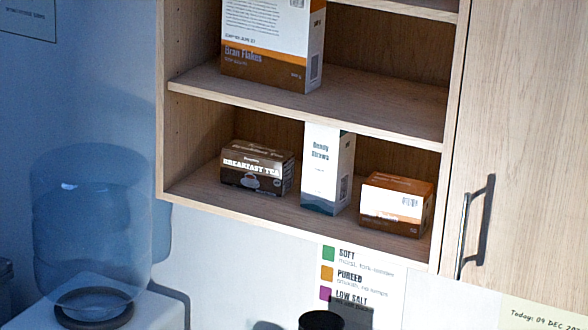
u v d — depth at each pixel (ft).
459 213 6.360
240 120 7.978
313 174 7.047
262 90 6.940
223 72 7.158
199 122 7.522
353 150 7.098
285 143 7.873
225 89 6.922
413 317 8.030
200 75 7.136
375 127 6.467
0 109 9.140
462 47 5.998
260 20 6.883
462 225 6.215
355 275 8.117
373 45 7.294
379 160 7.578
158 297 8.818
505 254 6.320
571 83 5.796
